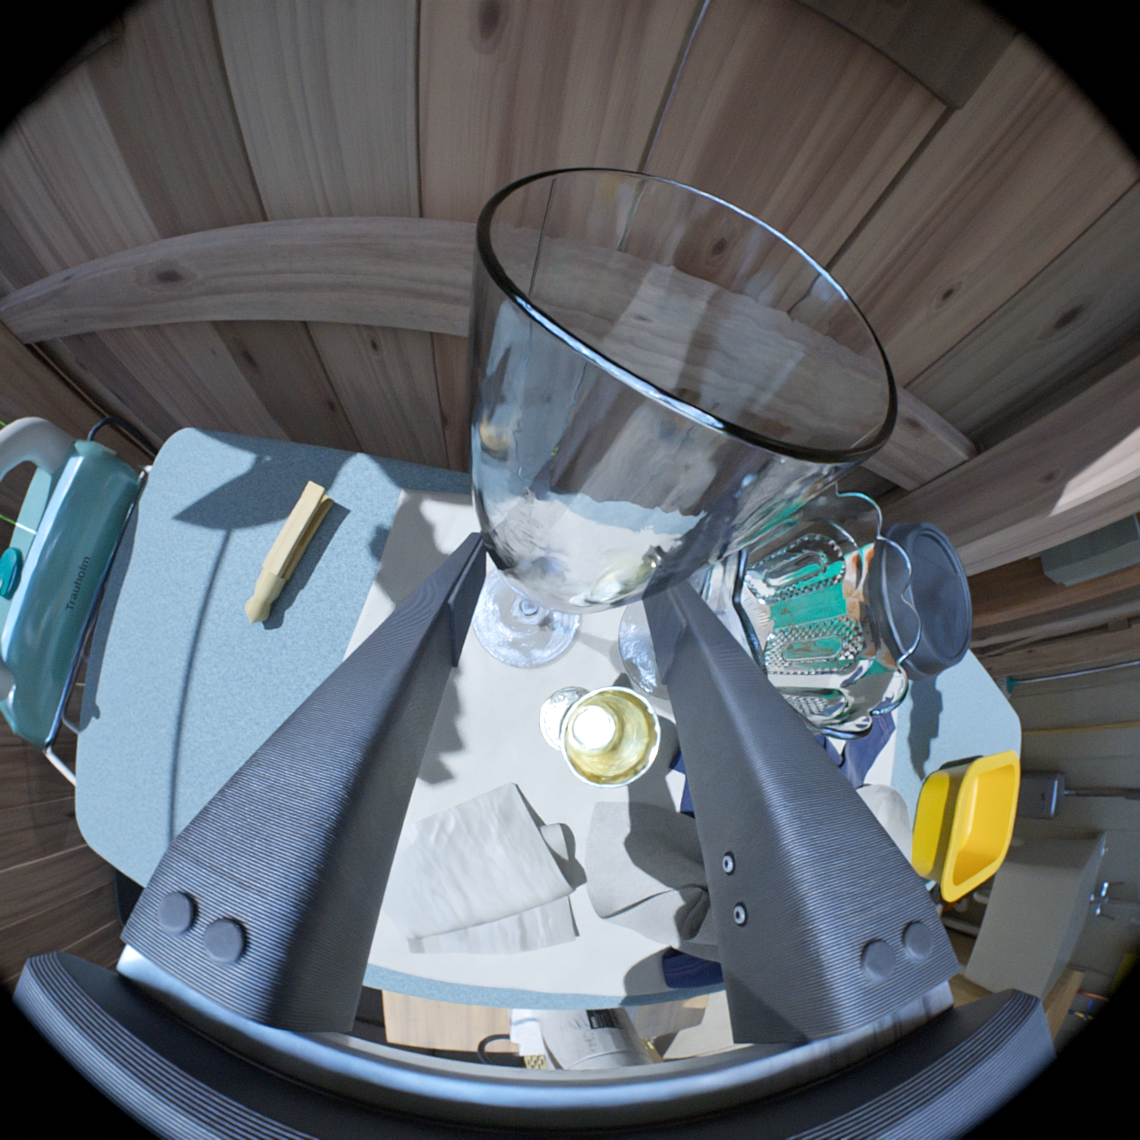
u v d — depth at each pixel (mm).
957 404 239
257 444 241
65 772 139
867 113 82
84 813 125
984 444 263
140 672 176
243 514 225
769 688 58
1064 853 393
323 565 228
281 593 217
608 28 80
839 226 155
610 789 219
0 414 198
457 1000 155
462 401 410
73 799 358
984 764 208
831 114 93
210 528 217
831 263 185
